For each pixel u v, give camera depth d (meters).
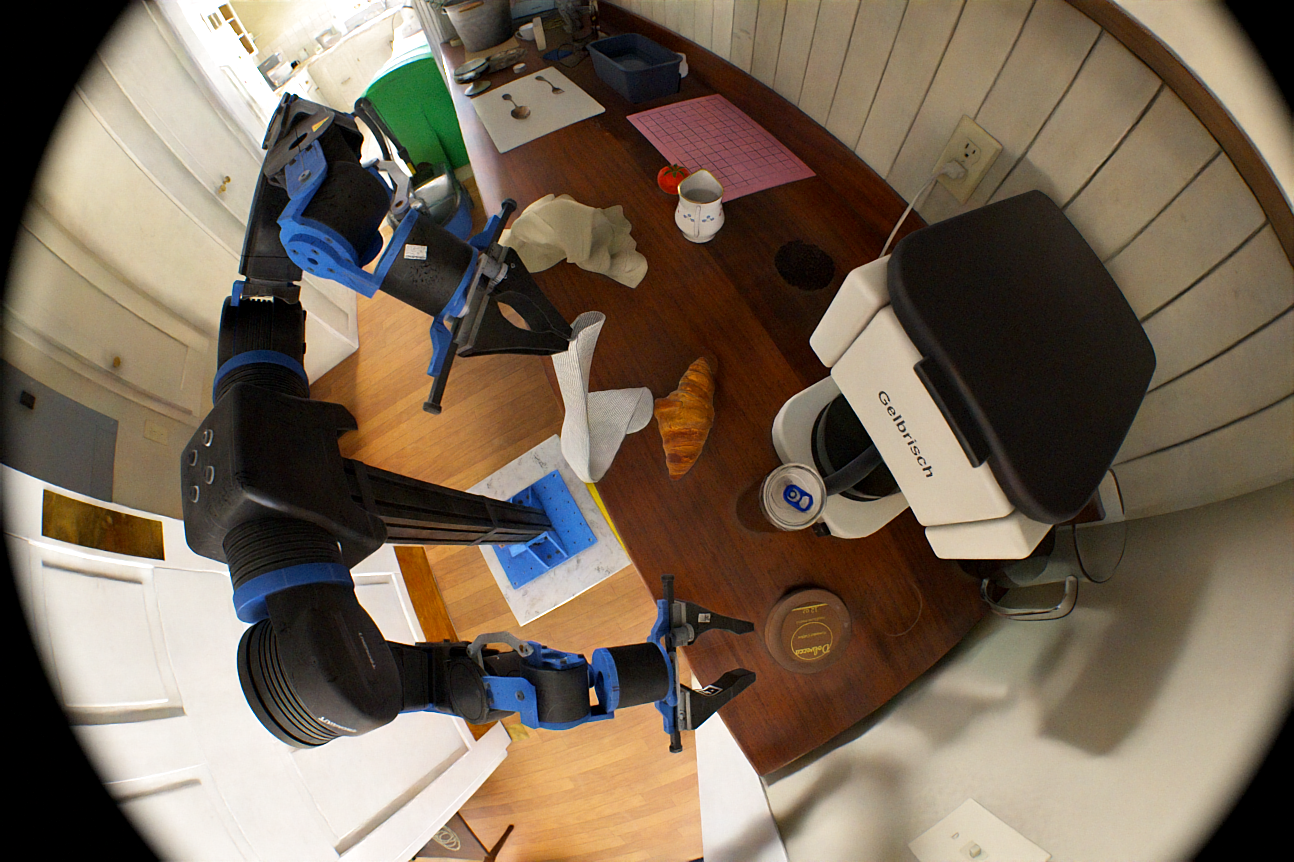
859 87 0.437
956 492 0.185
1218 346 0.130
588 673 0.268
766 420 0.485
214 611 0.340
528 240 0.524
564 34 0.929
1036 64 0.191
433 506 0.414
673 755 1.048
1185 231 0.131
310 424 0.231
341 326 1.456
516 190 0.633
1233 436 0.123
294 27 1.363
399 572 1.055
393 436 1.429
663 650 0.297
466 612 1.212
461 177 1.947
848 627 0.387
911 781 0.231
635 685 0.264
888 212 0.535
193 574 0.325
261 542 0.151
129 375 0.408
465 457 1.399
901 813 0.197
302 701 0.117
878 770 0.274
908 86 0.364
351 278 0.170
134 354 0.436
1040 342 0.162
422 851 0.647
